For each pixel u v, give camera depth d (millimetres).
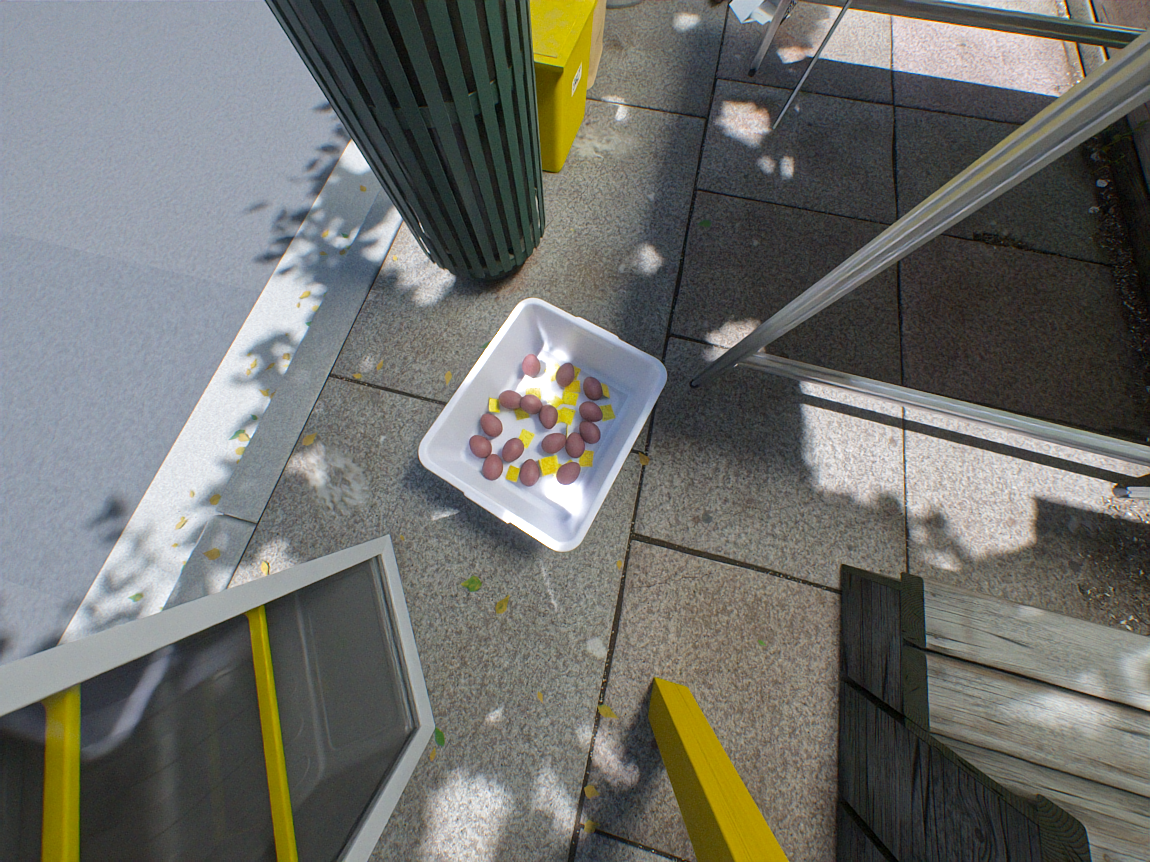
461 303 882
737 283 888
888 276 888
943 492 732
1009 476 740
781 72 1114
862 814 543
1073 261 894
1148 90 180
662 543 714
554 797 595
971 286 877
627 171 1002
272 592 414
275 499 747
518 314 674
